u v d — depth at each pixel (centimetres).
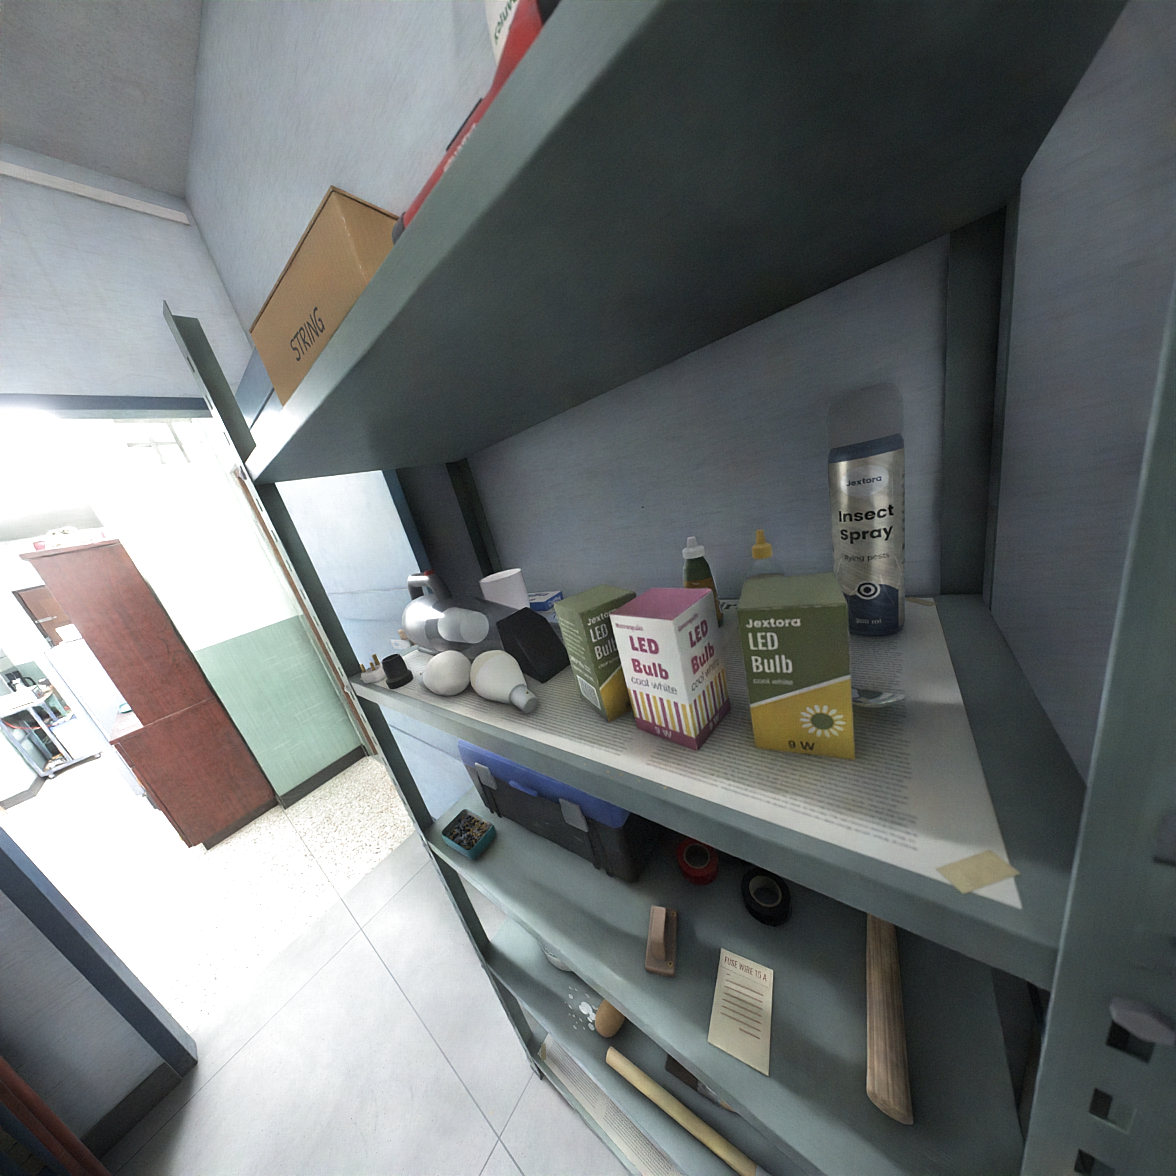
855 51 14.4
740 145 17.5
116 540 192.1
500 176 16.3
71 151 101.6
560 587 82.6
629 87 13.5
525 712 39.8
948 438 37.8
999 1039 35.3
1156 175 27.5
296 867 188.7
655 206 20.0
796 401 45.2
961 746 23.7
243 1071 115.7
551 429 68.3
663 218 21.1
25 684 428.6
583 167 16.4
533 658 46.1
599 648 33.5
